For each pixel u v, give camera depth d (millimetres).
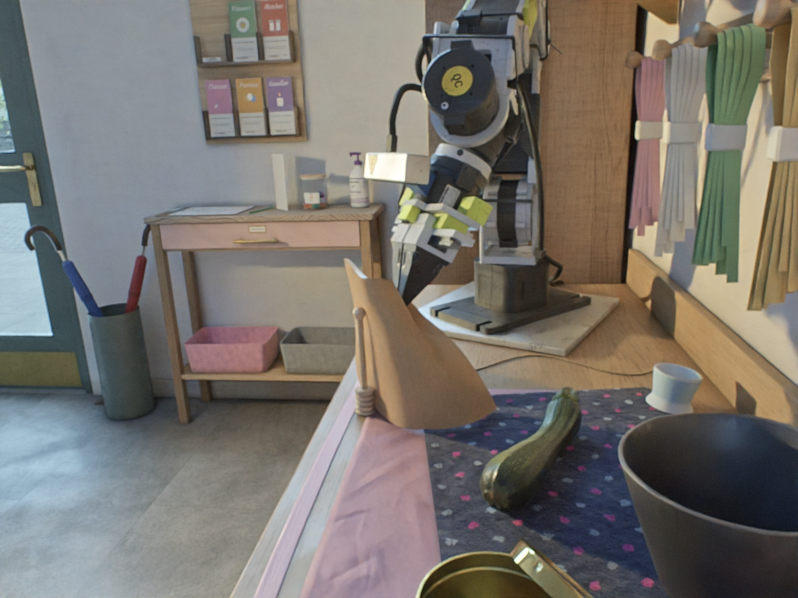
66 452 2418
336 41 2369
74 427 2619
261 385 2803
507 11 665
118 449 2426
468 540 434
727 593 326
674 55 624
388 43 2350
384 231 2553
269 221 2308
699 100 632
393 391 591
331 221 2292
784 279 449
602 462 523
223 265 2676
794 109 401
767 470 394
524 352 781
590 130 1056
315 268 2632
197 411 2723
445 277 1156
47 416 2729
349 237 2301
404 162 554
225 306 2729
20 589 1700
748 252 620
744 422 404
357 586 400
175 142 2550
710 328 679
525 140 824
